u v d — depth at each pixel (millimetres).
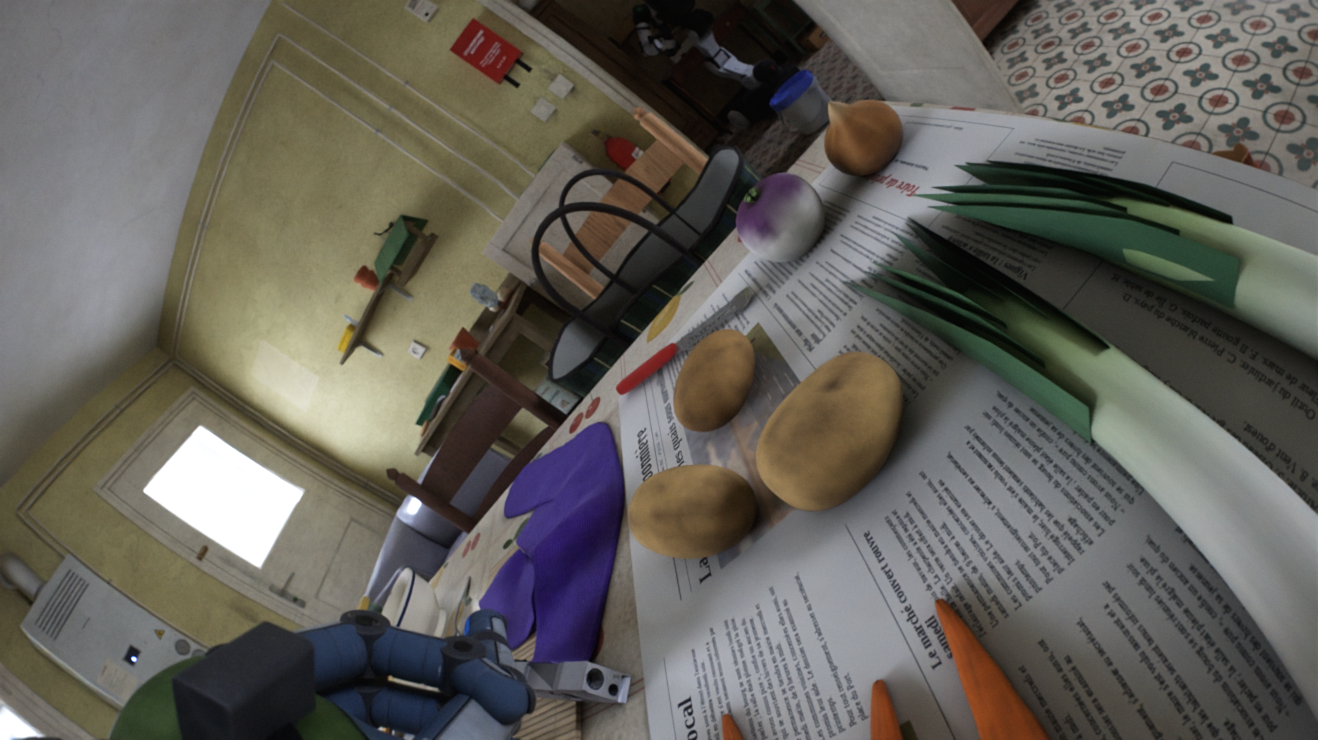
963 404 196
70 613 792
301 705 69
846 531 210
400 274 1941
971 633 134
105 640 862
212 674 52
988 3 1374
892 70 1690
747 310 404
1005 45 1488
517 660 300
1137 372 114
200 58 1209
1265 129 510
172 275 1856
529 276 1997
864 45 1666
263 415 2338
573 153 1798
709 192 778
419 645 130
